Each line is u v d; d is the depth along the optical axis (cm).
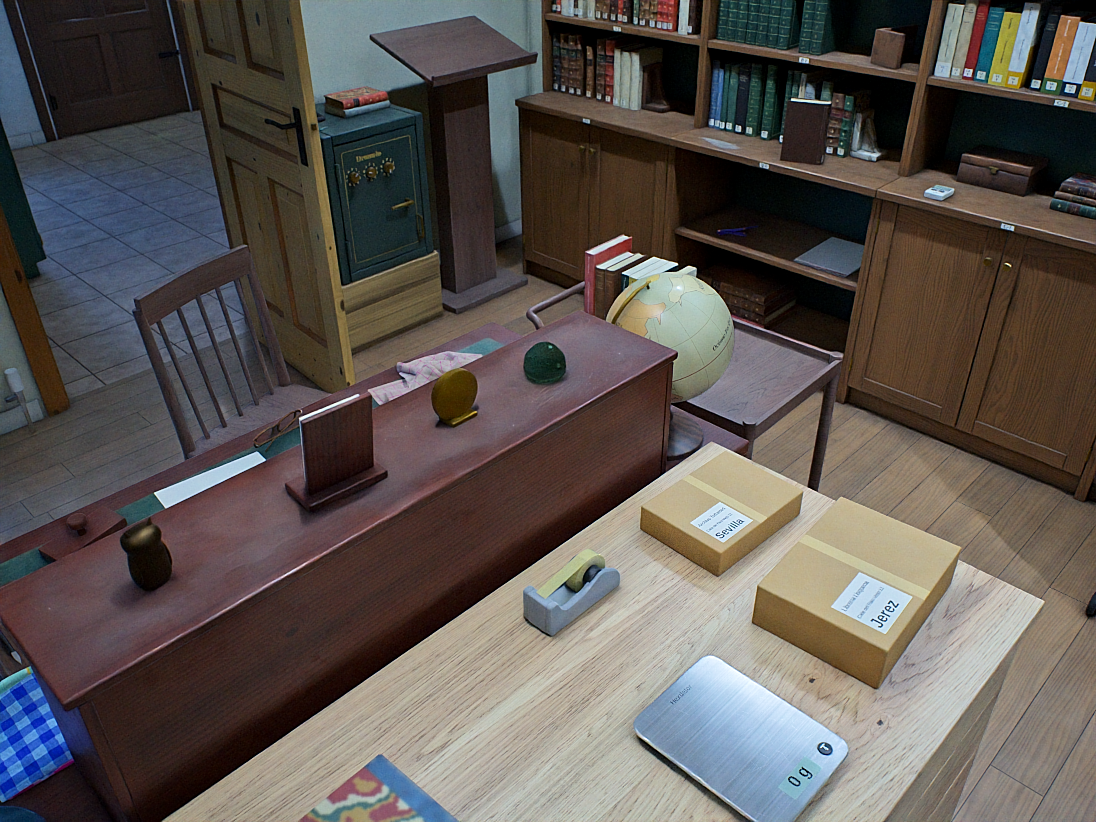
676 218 365.3
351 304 365.4
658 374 153.5
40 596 107.5
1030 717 221.8
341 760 113.5
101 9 625.9
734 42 333.6
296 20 267.1
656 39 385.4
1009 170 287.4
